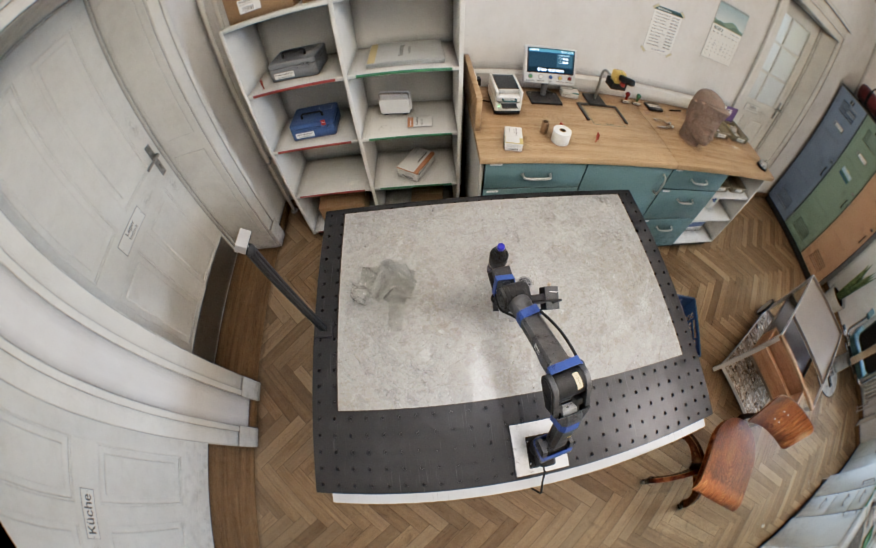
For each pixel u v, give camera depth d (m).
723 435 0.982
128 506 0.578
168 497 0.872
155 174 1.175
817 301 1.135
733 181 1.633
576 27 1.276
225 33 0.843
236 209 1.692
